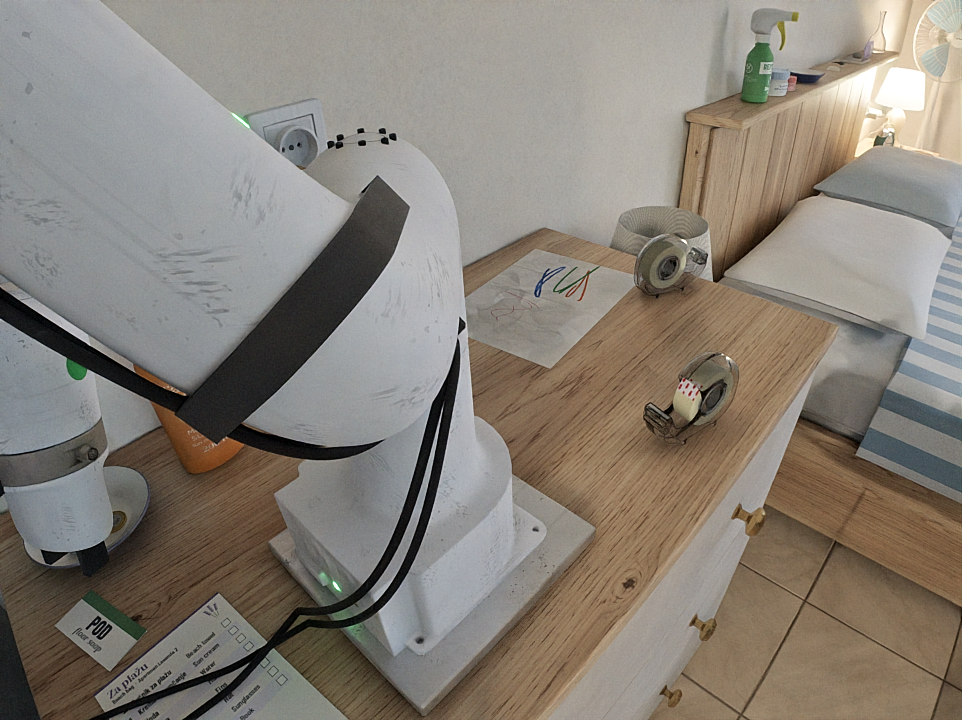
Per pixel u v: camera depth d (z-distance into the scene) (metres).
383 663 0.331
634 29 0.861
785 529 1.364
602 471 0.468
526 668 0.338
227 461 0.502
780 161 1.466
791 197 1.673
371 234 0.147
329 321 0.139
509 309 0.687
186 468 0.485
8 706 0.365
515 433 0.512
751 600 1.217
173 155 0.119
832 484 1.214
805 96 1.225
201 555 0.419
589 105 0.854
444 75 0.637
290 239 0.134
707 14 1.006
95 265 0.124
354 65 0.552
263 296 0.135
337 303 0.139
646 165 1.051
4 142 0.107
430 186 0.223
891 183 1.629
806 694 1.031
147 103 0.115
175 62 0.433
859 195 1.675
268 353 0.139
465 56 0.647
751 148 1.270
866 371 1.083
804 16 1.376
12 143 0.107
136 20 0.399
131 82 0.113
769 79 1.104
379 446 0.298
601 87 0.858
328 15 0.510
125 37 0.113
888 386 1.033
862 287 1.141
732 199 1.297
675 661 0.822
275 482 0.479
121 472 0.466
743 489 0.574
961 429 0.955
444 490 0.326
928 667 1.031
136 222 0.120
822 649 1.102
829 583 1.227
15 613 0.375
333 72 0.539
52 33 0.103
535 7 0.693
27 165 0.110
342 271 0.139
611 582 0.383
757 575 1.268
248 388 0.144
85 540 0.322
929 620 1.115
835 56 1.702
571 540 0.397
